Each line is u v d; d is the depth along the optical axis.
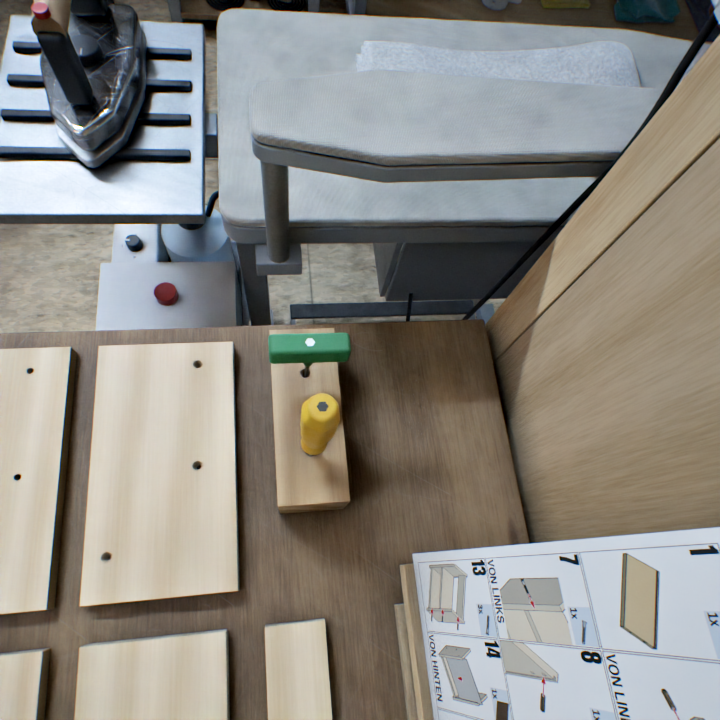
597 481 0.430
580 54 0.660
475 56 0.674
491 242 0.710
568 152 0.432
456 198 0.608
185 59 0.649
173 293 0.888
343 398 0.559
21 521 0.465
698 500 0.325
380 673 0.471
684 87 0.319
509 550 0.393
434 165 0.424
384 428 0.552
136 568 0.462
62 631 0.453
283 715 0.436
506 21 1.803
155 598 0.456
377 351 0.583
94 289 1.493
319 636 0.461
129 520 0.476
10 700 0.418
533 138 0.431
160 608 0.468
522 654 0.374
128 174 0.580
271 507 0.510
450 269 0.769
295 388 0.482
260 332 0.574
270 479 0.520
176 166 0.592
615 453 0.405
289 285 1.572
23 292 1.464
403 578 0.477
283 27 0.672
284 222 0.534
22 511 0.468
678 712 0.285
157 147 0.598
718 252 0.301
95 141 0.551
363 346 0.583
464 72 0.661
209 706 0.433
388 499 0.526
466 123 0.428
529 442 0.547
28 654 0.430
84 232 1.553
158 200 0.573
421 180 0.437
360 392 0.563
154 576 0.462
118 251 0.982
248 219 0.565
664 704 0.291
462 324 0.608
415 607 0.470
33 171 0.567
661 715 0.292
